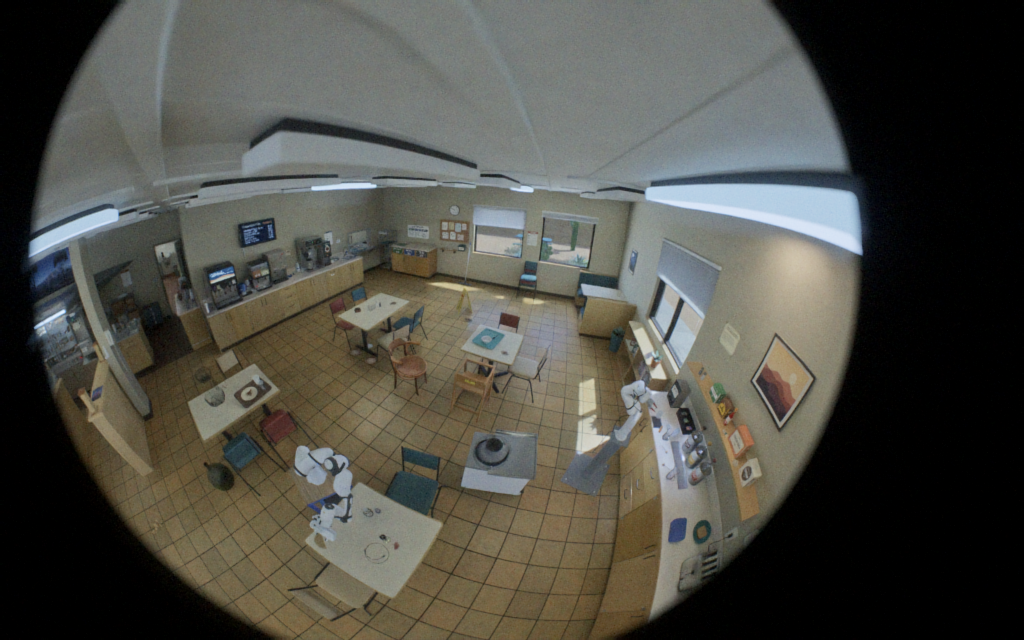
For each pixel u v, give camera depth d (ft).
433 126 1.802
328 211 20.187
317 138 1.387
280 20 0.320
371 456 6.683
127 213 2.442
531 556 2.725
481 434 5.958
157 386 5.146
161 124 0.486
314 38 0.467
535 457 4.932
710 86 0.316
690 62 0.283
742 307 3.027
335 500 4.141
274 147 1.166
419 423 8.534
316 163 1.469
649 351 8.179
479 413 8.455
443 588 1.888
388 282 23.765
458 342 14.507
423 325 16.355
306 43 0.482
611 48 0.435
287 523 3.025
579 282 19.171
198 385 7.021
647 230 11.997
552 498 4.738
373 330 15.384
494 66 0.662
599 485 4.657
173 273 20.349
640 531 1.677
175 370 7.001
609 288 16.546
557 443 7.077
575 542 2.791
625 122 1.039
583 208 17.953
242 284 12.832
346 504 2.797
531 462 4.788
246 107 0.820
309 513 3.731
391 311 13.294
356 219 23.712
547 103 1.081
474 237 23.449
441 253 25.337
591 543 2.531
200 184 3.076
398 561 2.027
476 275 24.170
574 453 6.415
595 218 17.516
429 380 11.193
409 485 4.769
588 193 10.658
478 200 22.062
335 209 20.913
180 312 8.664
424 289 22.395
